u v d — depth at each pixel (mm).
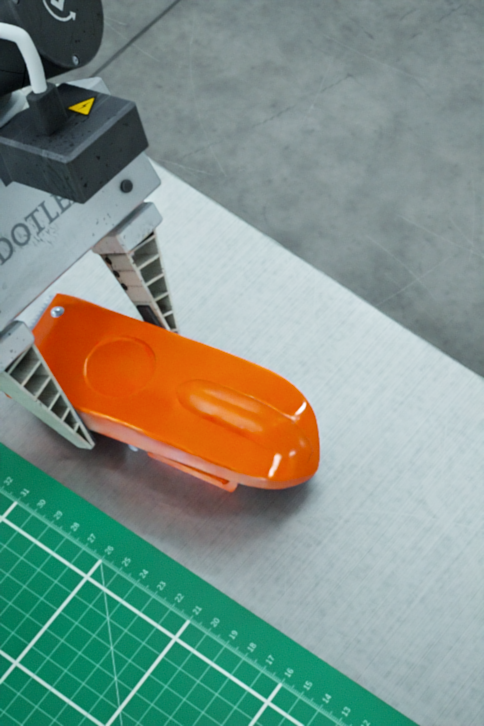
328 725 664
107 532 710
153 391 712
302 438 706
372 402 749
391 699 673
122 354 728
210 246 796
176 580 698
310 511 719
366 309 777
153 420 704
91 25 621
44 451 735
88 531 710
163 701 669
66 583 697
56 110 599
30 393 686
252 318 774
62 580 698
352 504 721
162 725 664
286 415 707
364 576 703
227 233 800
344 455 734
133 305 777
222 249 795
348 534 713
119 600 693
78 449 736
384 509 720
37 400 689
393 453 735
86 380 720
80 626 686
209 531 714
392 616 693
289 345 766
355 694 671
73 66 606
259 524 716
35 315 774
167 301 739
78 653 680
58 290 782
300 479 706
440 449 736
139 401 710
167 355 723
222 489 725
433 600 697
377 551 709
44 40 594
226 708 668
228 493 724
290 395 712
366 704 669
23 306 667
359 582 701
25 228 666
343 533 714
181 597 694
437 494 724
